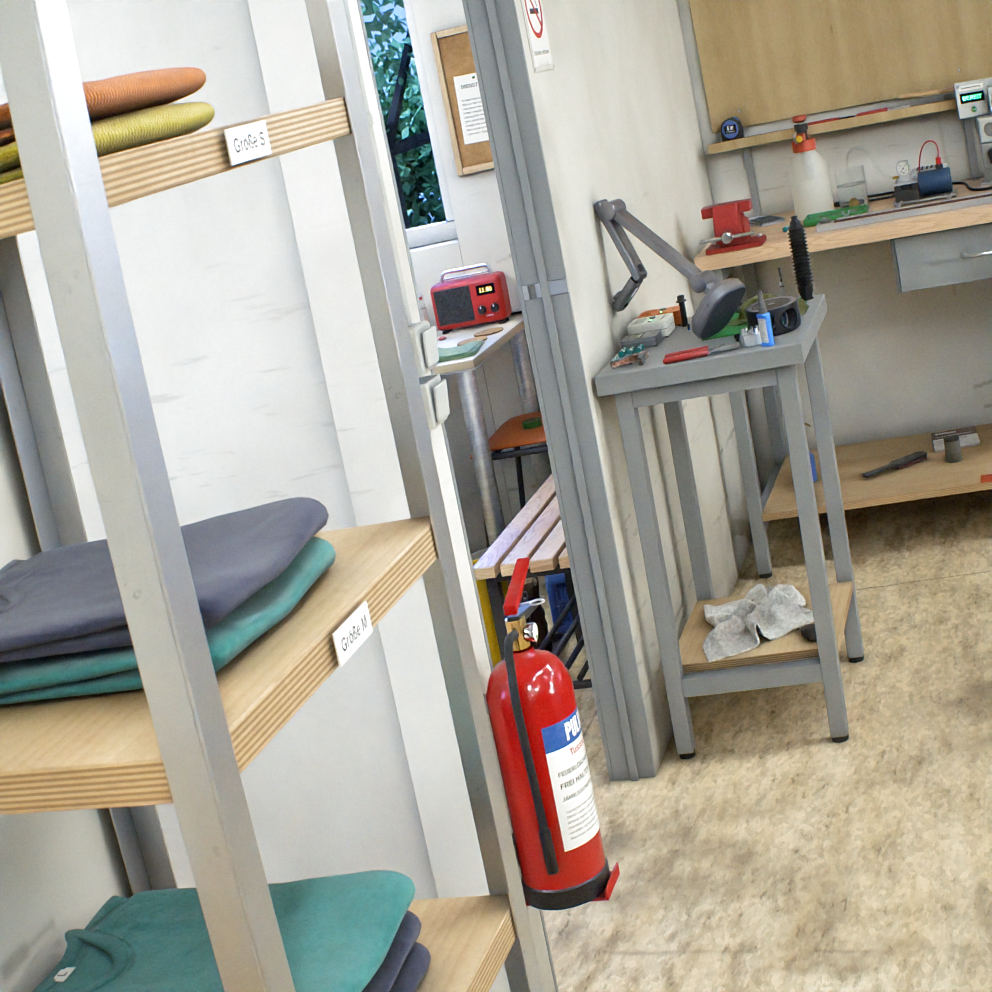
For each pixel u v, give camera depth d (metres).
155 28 2.552
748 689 3.778
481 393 5.778
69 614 1.240
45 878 1.570
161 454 1.044
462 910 1.584
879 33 5.052
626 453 3.714
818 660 3.732
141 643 1.048
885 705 3.878
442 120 5.558
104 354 1.001
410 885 1.463
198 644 1.062
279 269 2.600
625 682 3.777
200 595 1.189
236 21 2.511
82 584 1.369
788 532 5.321
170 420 2.727
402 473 1.513
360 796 2.812
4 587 1.428
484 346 5.175
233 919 1.085
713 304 3.685
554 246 3.557
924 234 4.548
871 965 2.845
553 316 3.590
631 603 3.783
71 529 1.633
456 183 5.603
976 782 3.392
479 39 3.482
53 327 2.746
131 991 1.395
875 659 4.157
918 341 5.293
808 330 3.643
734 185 5.335
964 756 3.520
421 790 2.716
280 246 2.589
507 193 3.555
